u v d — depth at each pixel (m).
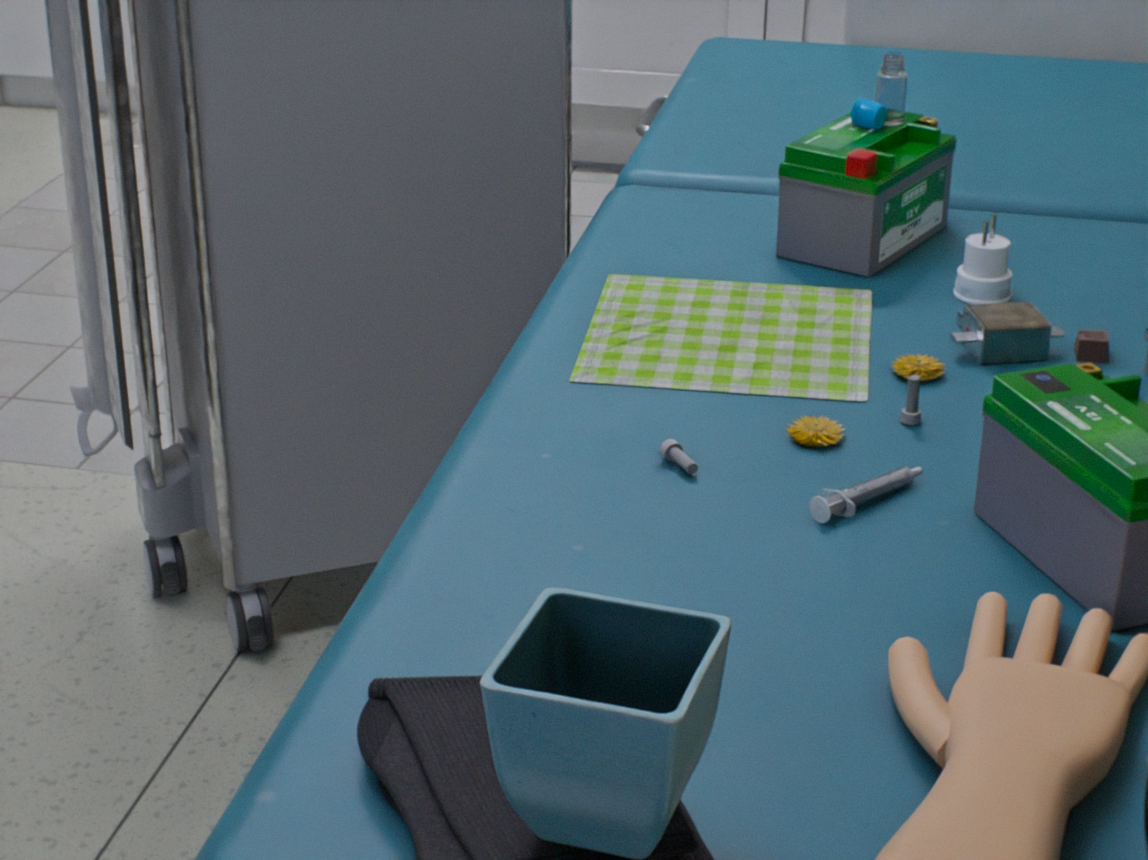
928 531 1.171
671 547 1.152
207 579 2.496
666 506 1.198
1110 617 1.050
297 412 2.236
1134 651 1.016
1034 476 1.120
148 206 2.462
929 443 1.278
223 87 2.050
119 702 2.244
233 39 2.032
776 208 1.689
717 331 1.441
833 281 1.536
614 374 1.371
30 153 4.059
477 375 2.298
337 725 0.986
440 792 0.891
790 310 1.478
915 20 2.256
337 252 2.172
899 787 0.942
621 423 1.303
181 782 2.108
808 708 1.002
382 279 2.204
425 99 2.133
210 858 0.895
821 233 1.551
